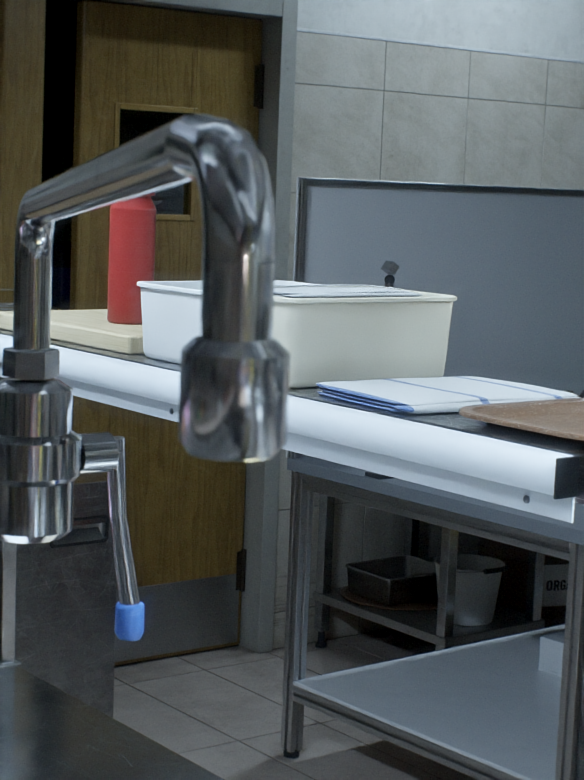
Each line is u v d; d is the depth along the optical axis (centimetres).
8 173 476.3
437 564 546.0
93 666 419.7
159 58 529.7
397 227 476.9
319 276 460.3
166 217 538.6
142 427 543.6
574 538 379.2
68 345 191.6
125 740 223.6
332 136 565.4
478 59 602.4
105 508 415.9
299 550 460.8
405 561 596.7
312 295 162.3
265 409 46.2
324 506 575.9
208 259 46.3
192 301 172.2
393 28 577.0
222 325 46.2
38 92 487.5
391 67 577.6
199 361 46.0
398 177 586.0
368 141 575.5
